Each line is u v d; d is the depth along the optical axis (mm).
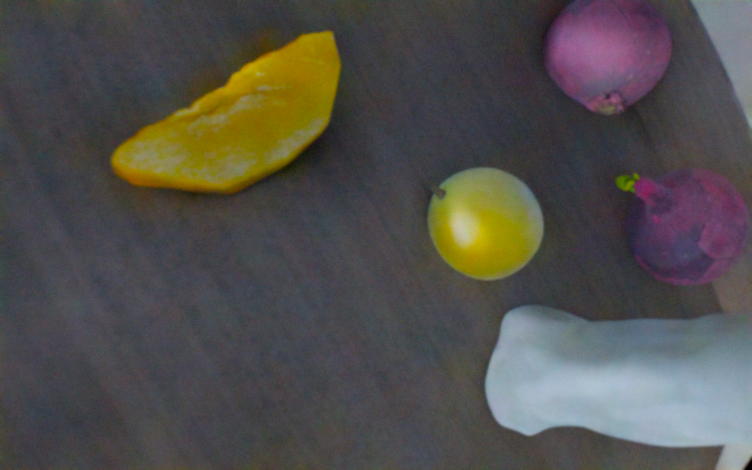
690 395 106
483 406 174
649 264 234
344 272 157
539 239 153
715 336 110
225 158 129
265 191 149
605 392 131
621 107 218
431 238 168
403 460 150
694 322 121
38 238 111
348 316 153
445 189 159
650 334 129
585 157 256
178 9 148
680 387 109
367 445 145
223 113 132
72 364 108
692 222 208
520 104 235
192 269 131
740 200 206
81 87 126
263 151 136
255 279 140
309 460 134
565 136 250
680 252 213
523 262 154
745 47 245
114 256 121
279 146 139
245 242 141
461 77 215
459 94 211
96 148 125
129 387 114
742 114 256
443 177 192
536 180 226
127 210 125
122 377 114
